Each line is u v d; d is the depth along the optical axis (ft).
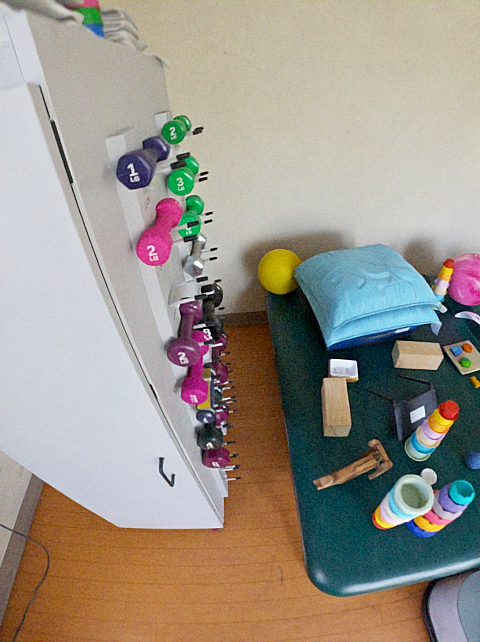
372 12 3.452
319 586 2.324
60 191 0.782
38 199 0.789
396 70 3.990
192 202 2.522
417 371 4.055
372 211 5.708
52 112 0.706
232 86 4.160
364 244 6.213
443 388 3.790
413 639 2.757
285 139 4.766
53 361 1.266
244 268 6.488
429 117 4.469
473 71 3.916
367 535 2.565
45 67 0.644
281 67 3.993
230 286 6.779
